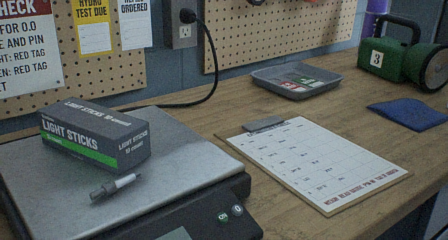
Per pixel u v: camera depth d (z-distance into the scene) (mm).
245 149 778
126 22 878
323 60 1336
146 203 519
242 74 1213
